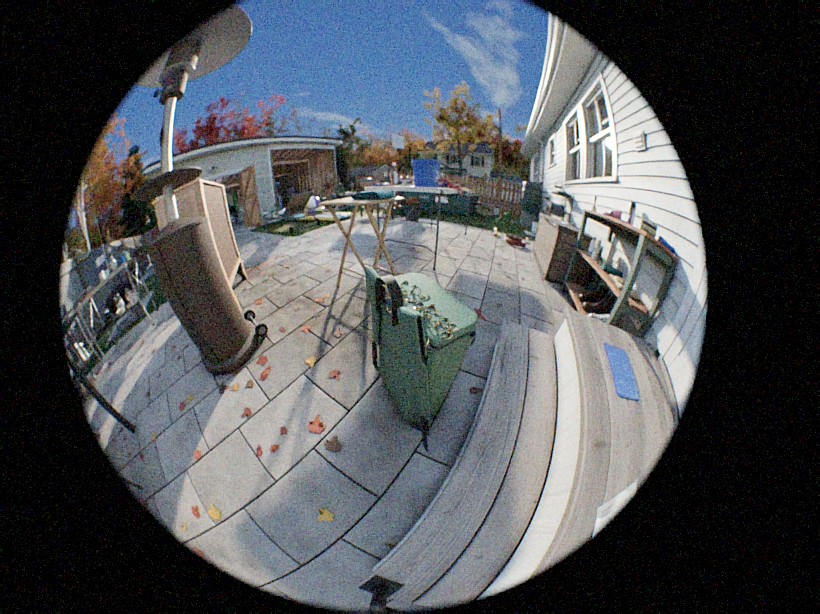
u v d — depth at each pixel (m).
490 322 1.056
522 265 1.790
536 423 0.364
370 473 0.430
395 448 0.514
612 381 0.227
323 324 1.109
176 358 0.715
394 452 0.500
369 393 0.724
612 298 0.672
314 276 1.663
